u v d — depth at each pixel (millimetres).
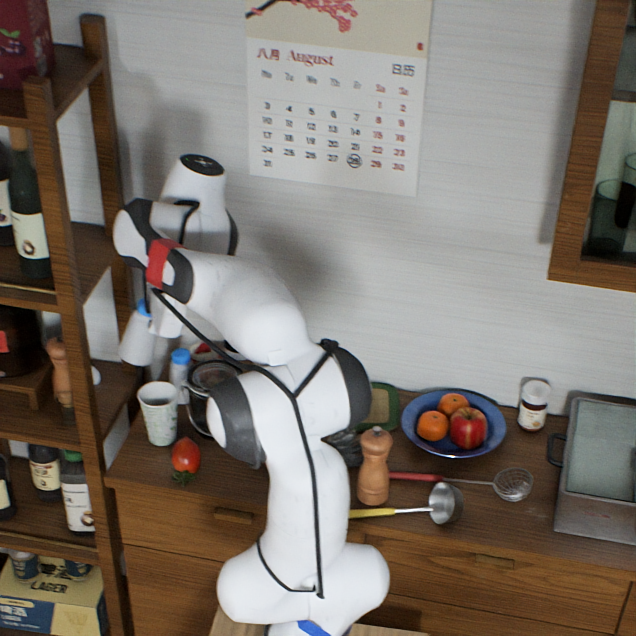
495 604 2326
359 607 1771
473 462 2363
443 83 2057
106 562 2688
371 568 1756
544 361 2405
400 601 2383
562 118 2052
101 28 2088
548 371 2420
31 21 1948
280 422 1519
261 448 1528
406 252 2304
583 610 2282
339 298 2413
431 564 2290
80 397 2353
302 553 1628
